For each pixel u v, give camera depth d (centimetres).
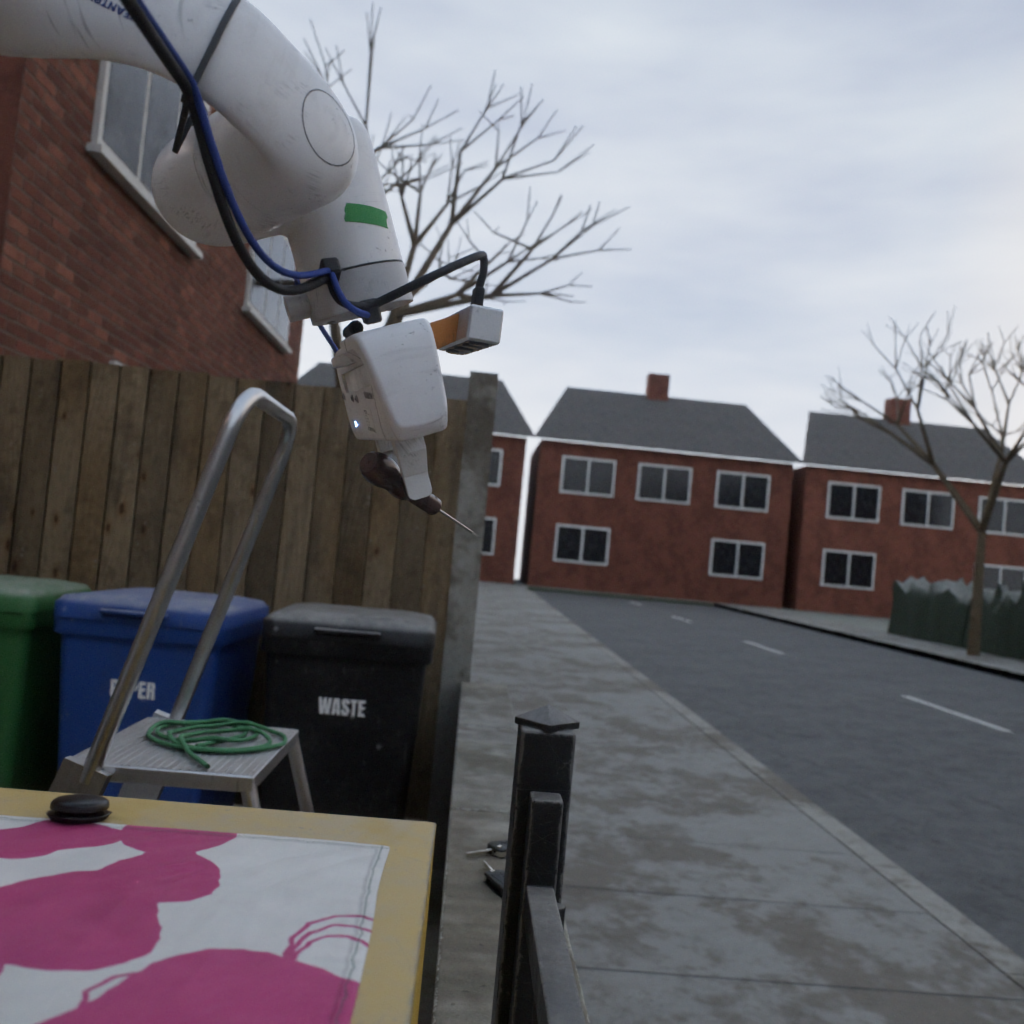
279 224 57.0
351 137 53.8
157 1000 33.6
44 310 501.8
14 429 305.8
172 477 308.3
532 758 79.8
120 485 307.1
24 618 242.9
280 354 1075.8
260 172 51.7
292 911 42.6
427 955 241.2
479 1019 88.1
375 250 61.4
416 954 39.6
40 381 307.2
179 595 262.5
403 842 54.1
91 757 114.6
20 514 305.5
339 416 311.1
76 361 307.8
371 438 67.0
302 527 309.0
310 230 60.6
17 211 464.2
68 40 45.3
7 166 455.9
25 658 246.4
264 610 280.2
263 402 124.5
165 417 308.3
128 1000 33.4
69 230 522.0
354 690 246.9
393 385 56.2
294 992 35.2
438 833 305.8
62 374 308.0
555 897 73.4
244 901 43.1
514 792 81.0
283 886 45.3
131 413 308.0
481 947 104.0
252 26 48.5
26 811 53.3
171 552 116.2
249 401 119.3
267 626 243.2
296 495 309.6
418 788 307.7
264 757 127.4
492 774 184.3
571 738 80.0
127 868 46.0
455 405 313.0
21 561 304.7
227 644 248.0
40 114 478.5
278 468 149.4
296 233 61.4
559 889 79.5
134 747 126.9
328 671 246.2
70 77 506.3
